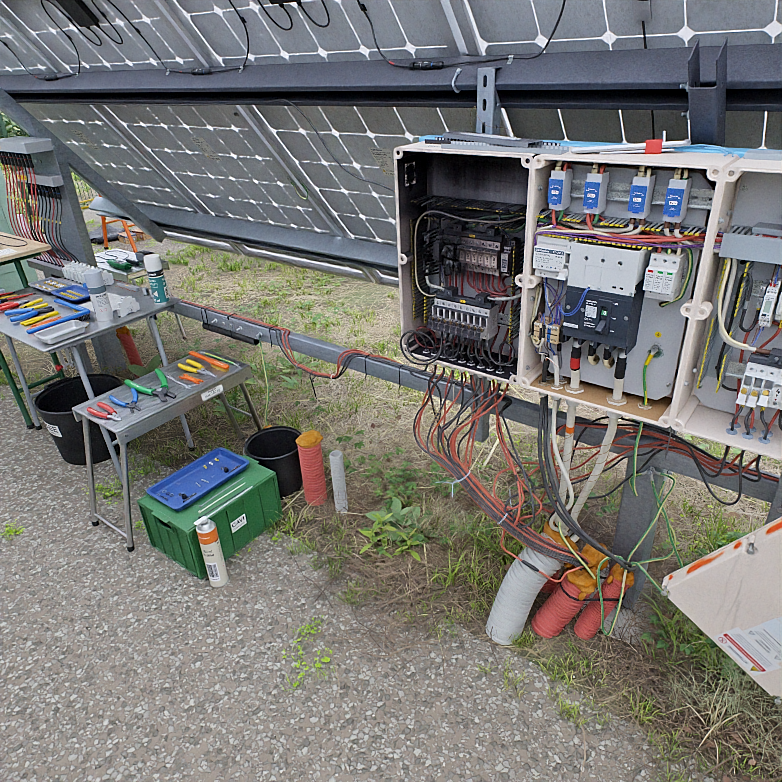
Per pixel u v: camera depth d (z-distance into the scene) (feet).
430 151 4.596
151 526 7.364
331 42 5.757
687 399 4.551
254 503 7.470
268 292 15.277
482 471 8.475
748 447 4.087
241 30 6.193
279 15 5.750
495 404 5.459
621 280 4.085
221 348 12.706
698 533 6.867
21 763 5.307
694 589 4.649
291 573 7.104
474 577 6.768
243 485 7.400
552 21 4.504
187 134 8.792
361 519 7.760
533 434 9.173
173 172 10.273
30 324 8.067
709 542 6.993
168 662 6.130
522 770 5.064
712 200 3.761
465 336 5.067
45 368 12.252
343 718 5.531
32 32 8.179
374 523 7.183
